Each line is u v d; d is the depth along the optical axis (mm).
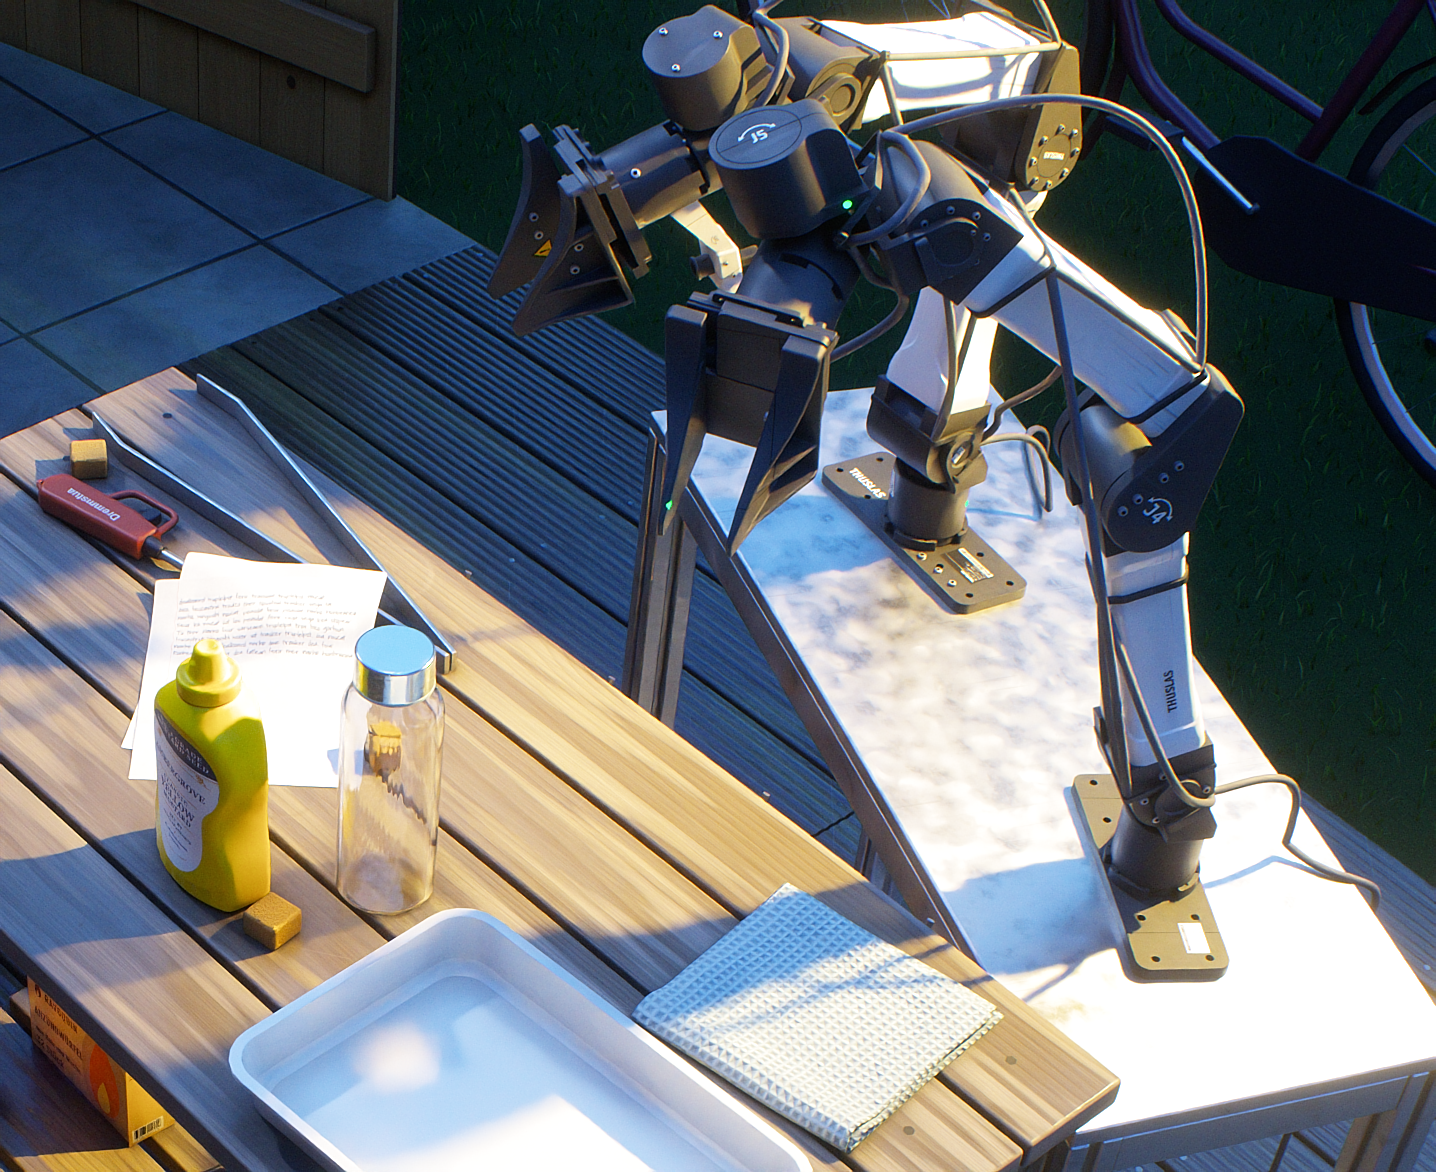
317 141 4064
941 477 2136
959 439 2103
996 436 2173
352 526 2157
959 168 1520
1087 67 3737
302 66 3960
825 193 1480
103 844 1919
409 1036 1796
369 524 2159
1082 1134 1808
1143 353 1587
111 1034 1803
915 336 2080
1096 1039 1860
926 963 1844
